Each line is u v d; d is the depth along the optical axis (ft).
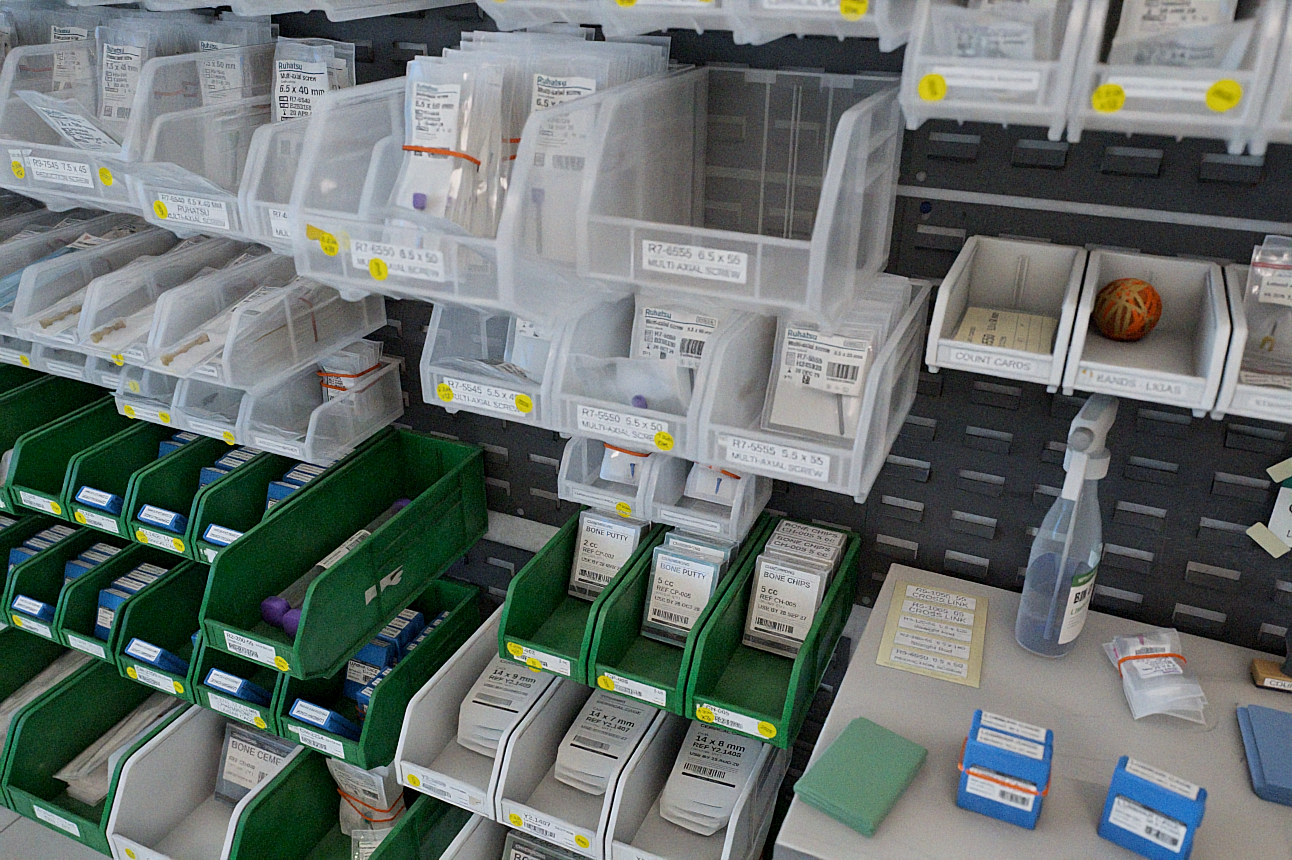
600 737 4.096
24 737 4.911
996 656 3.213
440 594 4.818
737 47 3.255
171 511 4.069
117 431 4.835
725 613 3.372
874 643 3.265
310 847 4.841
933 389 3.406
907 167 3.183
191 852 4.845
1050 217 3.067
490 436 4.352
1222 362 2.472
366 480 4.349
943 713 2.976
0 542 5.112
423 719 4.129
